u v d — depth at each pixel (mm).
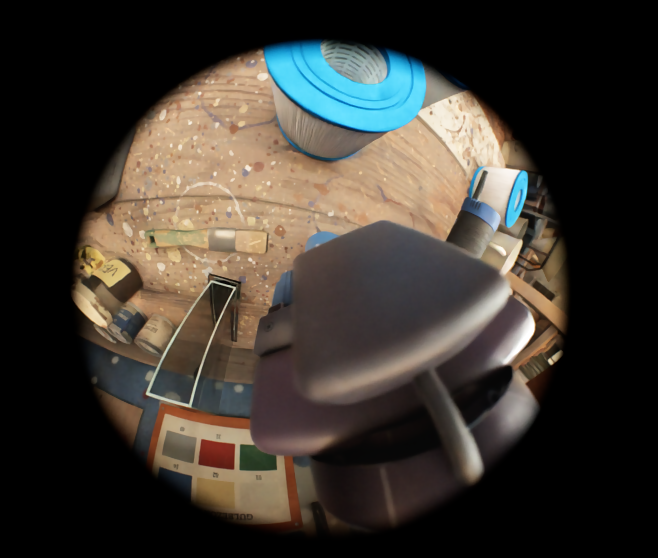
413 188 137
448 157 102
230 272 173
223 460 117
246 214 131
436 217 169
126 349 136
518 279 181
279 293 80
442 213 164
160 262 128
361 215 157
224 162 88
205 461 99
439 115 62
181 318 204
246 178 106
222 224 130
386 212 158
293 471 141
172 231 105
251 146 86
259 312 233
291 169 110
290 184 121
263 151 92
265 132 79
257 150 90
